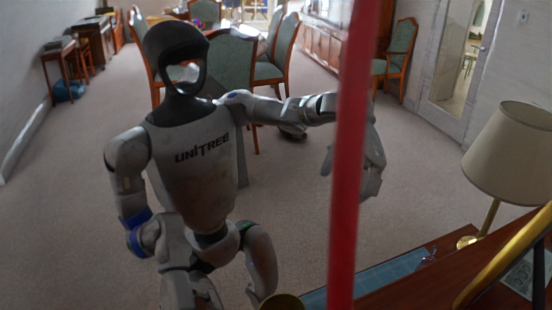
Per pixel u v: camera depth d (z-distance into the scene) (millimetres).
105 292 1153
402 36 3657
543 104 2371
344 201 144
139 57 4016
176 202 588
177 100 544
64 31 2699
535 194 664
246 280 1463
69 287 1089
